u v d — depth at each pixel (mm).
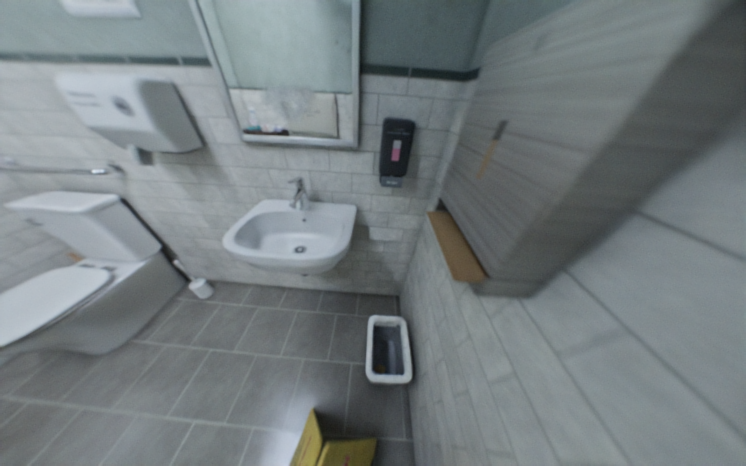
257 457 706
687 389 131
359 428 795
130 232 936
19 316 680
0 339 615
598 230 184
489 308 372
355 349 1067
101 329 881
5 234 863
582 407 197
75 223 805
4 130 704
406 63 537
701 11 88
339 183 805
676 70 102
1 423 715
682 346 135
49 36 520
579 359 205
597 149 134
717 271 123
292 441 750
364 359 1027
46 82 591
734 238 117
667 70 102
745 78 101
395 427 804
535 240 198
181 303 1221
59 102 630
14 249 890
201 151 734
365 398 884
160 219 998
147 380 875
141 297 1042
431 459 573
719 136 122
